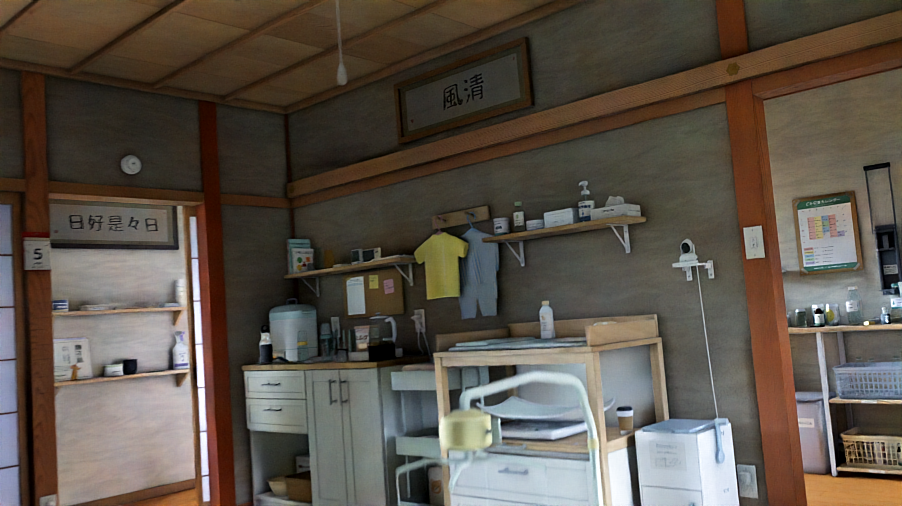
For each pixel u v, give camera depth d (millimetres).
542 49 3717
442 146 4080
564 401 3574
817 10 2890
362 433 3884
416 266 4262
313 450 4135
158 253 5347
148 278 5276
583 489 2913
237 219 4717
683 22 3242
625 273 3410
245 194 4777
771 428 2971
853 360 4598
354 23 3724
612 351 3411
